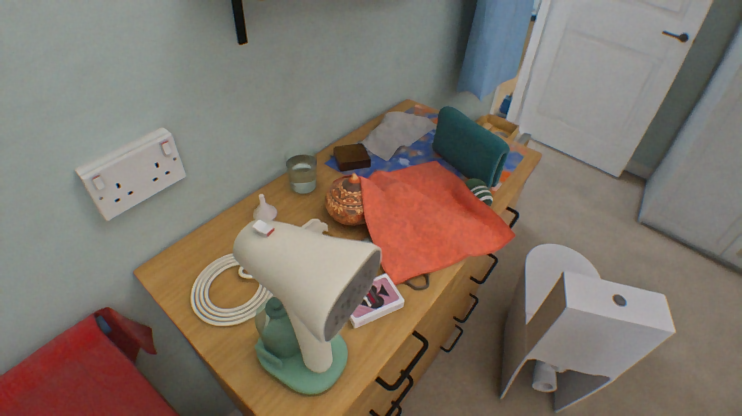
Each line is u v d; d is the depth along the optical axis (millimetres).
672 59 1828
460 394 1339
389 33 915
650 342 866
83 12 389
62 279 519
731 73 1447
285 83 721
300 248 330
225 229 696
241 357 511
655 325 831
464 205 757
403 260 638
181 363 856
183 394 919
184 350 844
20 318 482
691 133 1762
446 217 696
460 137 803
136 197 536
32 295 486
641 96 2051
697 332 1518
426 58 1130
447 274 636
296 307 309
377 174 810
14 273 452
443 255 660
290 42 679
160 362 792
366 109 998
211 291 592
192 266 627
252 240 347
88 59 420
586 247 1918
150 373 779
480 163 780
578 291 909
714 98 1582
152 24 465
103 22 414
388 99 1065
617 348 923
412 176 833
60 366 489
